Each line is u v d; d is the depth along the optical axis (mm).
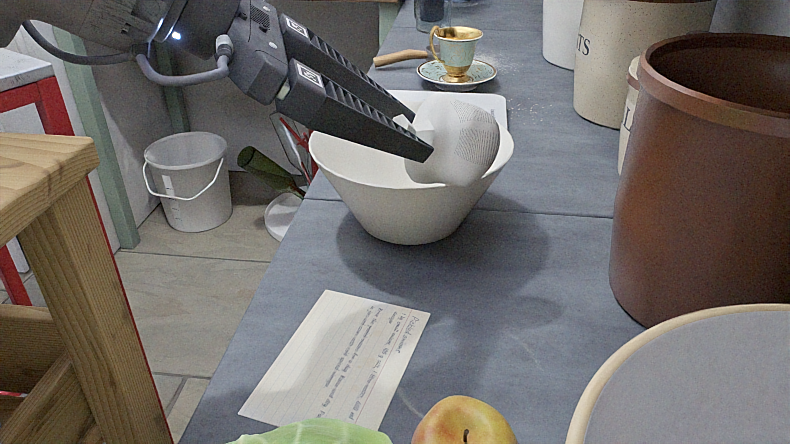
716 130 395
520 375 471
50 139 326
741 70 521
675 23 761
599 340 503
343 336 508
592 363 482
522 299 548
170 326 1692
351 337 507
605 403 288
